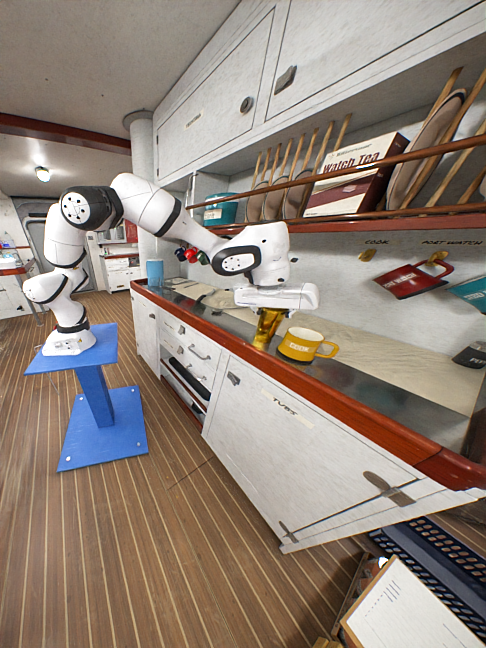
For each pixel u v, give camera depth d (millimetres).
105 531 710
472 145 271
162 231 422
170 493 808
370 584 533
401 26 316
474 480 243
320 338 471
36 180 1984
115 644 513
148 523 726
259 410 554
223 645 506
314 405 403
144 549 666
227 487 820
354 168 374
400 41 321
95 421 1124
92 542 686
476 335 447
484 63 317
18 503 795
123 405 1224
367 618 486
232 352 580
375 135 494
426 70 327
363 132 510
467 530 681
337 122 477
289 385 438
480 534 671
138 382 1426
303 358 478
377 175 399
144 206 386
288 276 426
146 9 518
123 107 906
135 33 579
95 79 743
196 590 586
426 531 653
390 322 564
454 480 256
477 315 439
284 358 506
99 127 1066
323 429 401
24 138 1157
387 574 547
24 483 859
